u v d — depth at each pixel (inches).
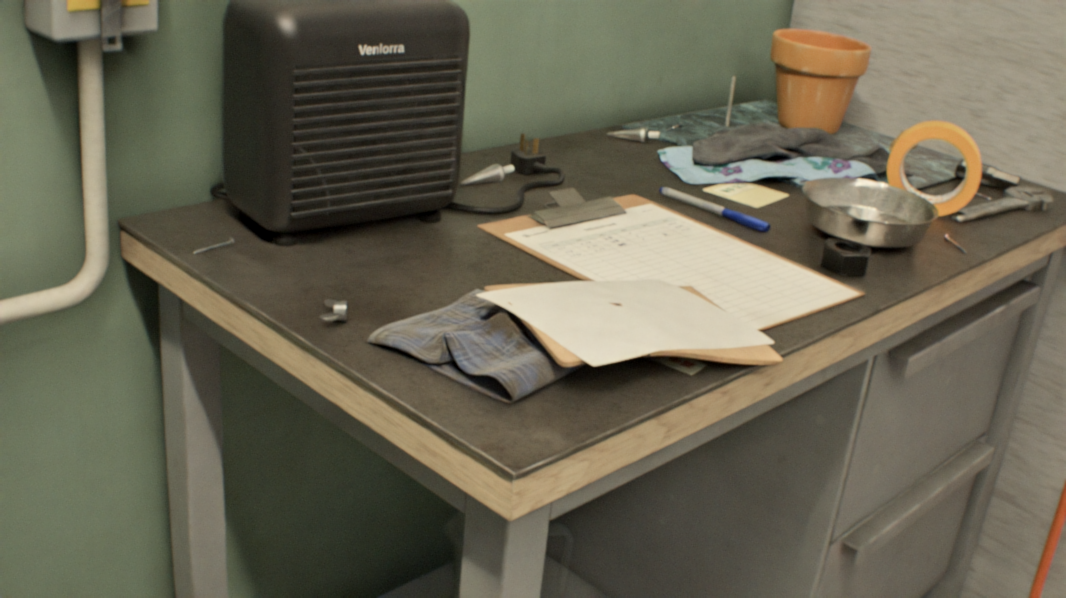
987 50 63.59
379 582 62.65
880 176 58.40
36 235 41.53
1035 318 60.46
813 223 49.02
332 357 34.66
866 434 50.28
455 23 42.65
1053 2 60.23
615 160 56.58
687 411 35.00
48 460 45.13
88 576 48.46
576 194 48.69
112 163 42.80
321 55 39.66
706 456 55.37
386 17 40.93
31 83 39.35
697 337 36.72
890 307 43.07
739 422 40.01
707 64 67.55
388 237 44.17
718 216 50.27
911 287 44.74
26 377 43.19
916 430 54.73
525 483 30.31
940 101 66.39
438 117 43.53
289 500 55.65
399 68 41.76
